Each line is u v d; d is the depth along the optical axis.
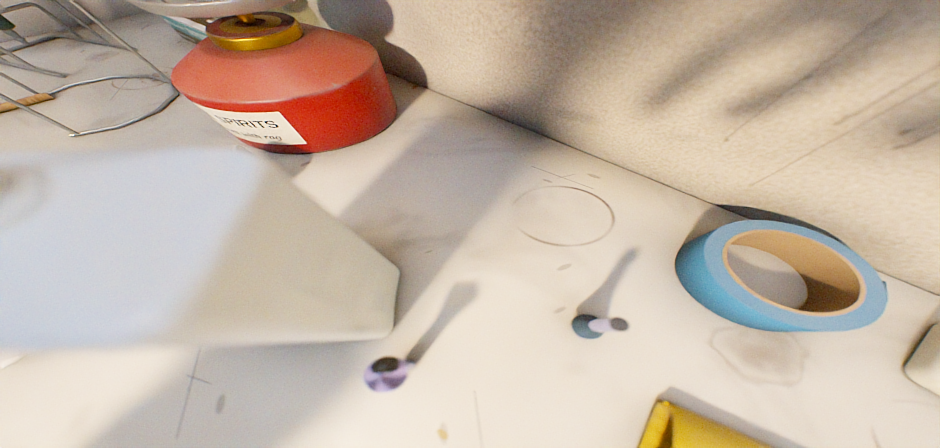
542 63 0.270
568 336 0.211
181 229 0.069
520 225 0.268
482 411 0.184
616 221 0.270
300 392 0.191
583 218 0.272
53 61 0.459
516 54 0.278
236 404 0.188
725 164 0.245
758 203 0.256
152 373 0.198
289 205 0.096
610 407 0.185
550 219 0.272
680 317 0.218
